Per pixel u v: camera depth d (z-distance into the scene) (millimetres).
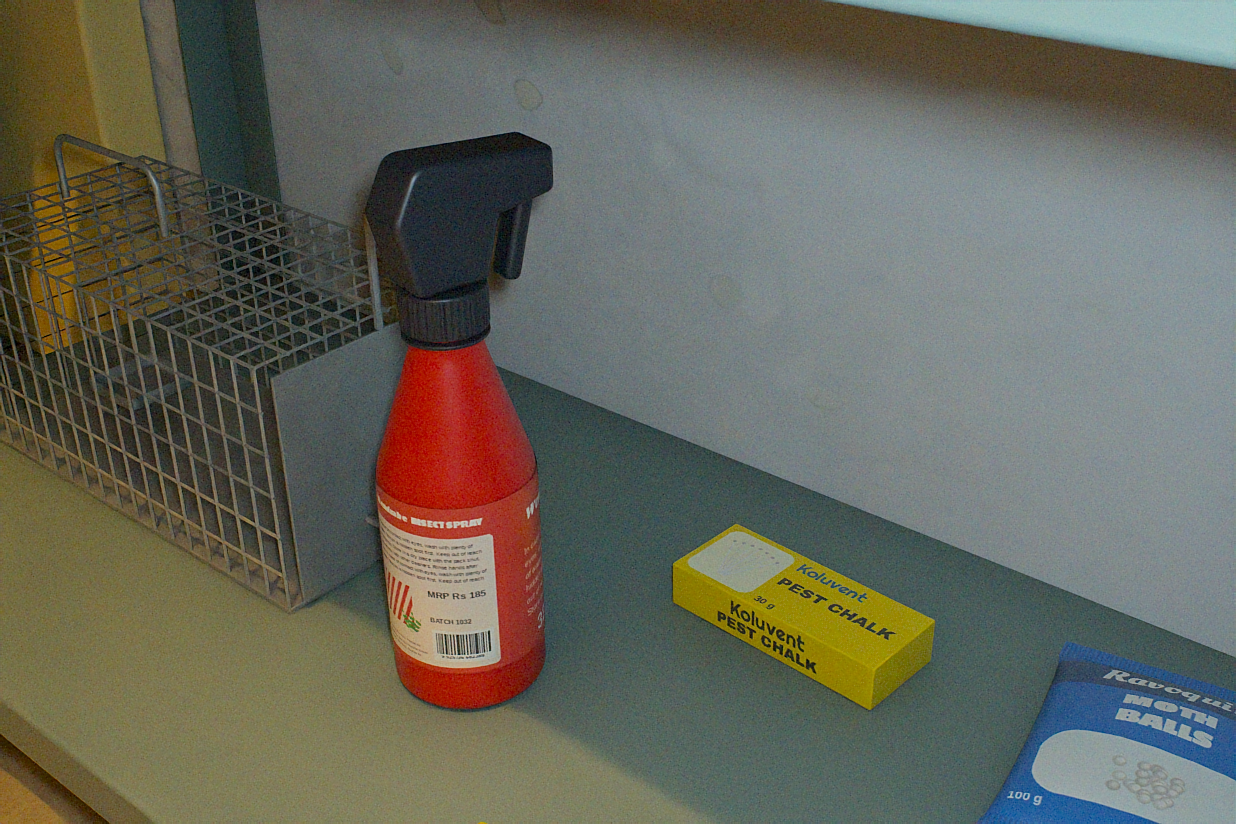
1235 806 514
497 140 529
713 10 677
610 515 725
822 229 685
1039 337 632
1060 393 636
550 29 748
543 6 745
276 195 957
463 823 541
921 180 640
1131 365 608
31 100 1027
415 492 547
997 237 626
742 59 677
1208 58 189
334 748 578
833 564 686
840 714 592
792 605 621
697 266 745
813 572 642
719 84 691
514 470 555
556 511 729
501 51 777
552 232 805
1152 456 618
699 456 775
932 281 656
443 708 598
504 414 552
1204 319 580
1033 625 643
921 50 615
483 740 581
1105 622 644
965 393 668
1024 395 648
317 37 873
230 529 712
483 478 546
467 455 543
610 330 806
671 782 559
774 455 761
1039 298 624
